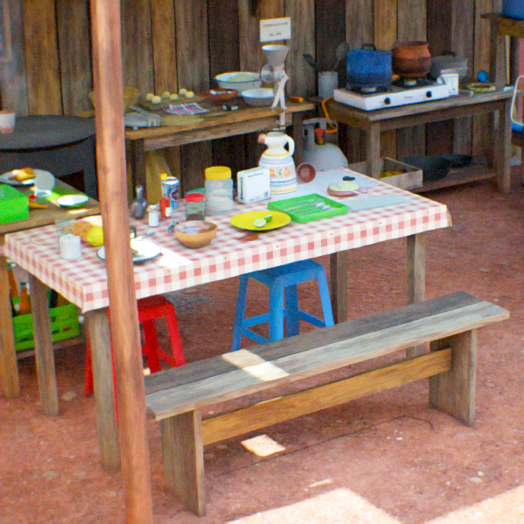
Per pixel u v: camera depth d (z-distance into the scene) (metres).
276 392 5.510
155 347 5.569
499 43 8.182
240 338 5.826
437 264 6.928
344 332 4.938
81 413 5.346
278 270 5.571
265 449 5.043
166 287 4.738
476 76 8.565
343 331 4.947
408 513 4.585
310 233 5.050
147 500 4.346
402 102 7.510
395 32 8.110
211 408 5.376
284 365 4.667
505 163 8.029
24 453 5.027
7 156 6.265
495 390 5.503
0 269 5.291
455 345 5.151
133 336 4.144
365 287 6.636
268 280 5.534
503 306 6.372
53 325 5.581
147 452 4.309
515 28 8.013
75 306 5.615
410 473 4.853
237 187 5.533
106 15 3.783
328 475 4.839
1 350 5.414
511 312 6.293
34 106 6.938
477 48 8.504
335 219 5.206
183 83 7.396
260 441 5.107
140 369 4.200
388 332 4.931
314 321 5.820
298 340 4.873
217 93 7.158
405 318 5.057
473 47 8.493
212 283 6.716
